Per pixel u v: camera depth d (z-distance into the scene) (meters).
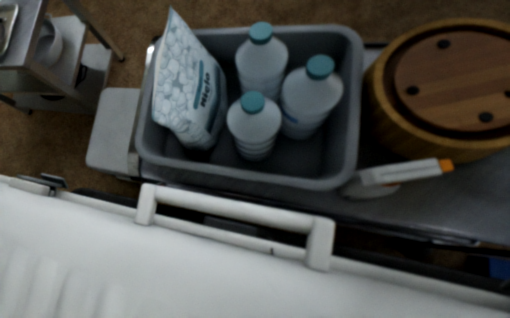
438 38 0.457
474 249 0.594
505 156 0.479
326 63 0.425
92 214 0.393
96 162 1.317
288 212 0.295
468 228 0.485
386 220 0.549
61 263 0.369
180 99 0.579
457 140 0.421
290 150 0.666
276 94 0.635
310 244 0.276
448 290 0.258
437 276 0.492
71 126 1.834
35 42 1.108
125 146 1.267
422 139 0.446
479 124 0.408
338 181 0.506
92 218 0.384
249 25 1.437
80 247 0.363
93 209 0.434
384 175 0.418
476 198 0.488
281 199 0.655
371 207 0.568
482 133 0.417
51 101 1.742
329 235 0.268
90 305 0.337
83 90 1.648
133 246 0.336
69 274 0.359
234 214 0.319
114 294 0.325
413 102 0.458
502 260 0.769
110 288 0.330
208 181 0.746
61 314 0.346
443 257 0.908
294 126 0.590
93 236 0.363
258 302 0.260
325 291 0.245
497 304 0.238
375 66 0.500
